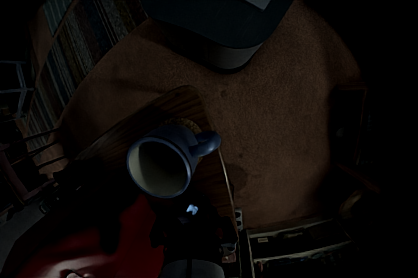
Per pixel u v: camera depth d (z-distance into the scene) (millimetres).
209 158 200
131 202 246
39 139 1403
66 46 573
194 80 550
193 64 509
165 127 129
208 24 219
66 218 126
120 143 240
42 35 537
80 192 254
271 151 597
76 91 770
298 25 244
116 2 374
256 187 737
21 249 84
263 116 529
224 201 235
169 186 151
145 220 270
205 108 164
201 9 198
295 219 753
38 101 981
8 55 536
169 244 147
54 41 559
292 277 551
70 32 507
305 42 272
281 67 381
